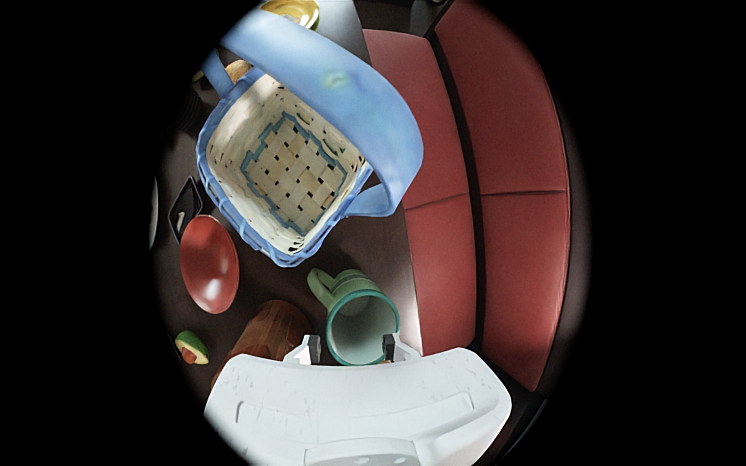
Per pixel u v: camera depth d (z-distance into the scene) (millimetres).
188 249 156
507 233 498
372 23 898
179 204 170
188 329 192
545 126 261
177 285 183
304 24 176
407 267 308
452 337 740
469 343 800
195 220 151
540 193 341
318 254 264
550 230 324
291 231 218
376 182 279
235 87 111
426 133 603
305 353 127
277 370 89
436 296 679
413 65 561
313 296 267
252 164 212
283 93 172
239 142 167
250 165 210
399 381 92
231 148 157
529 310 424
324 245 265
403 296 312
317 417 66
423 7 989
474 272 742
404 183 51
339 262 274
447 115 624
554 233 311
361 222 278
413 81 567
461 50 422
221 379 64
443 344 727
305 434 56
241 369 78
